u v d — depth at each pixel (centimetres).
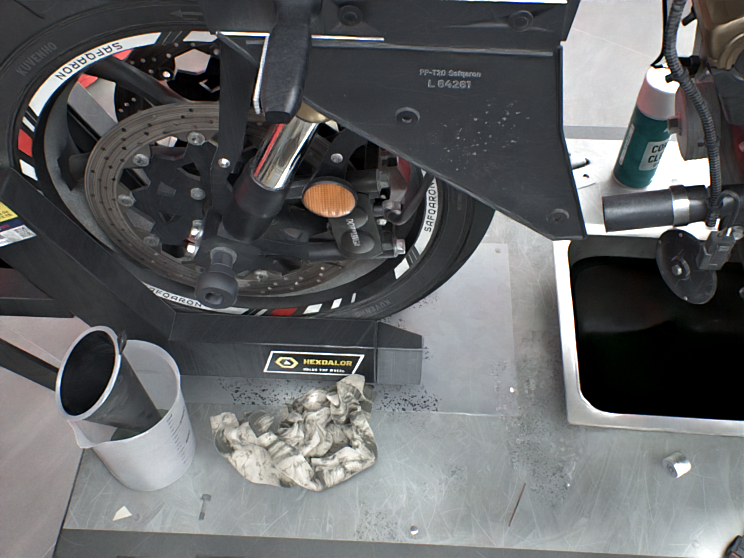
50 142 88.4
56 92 80.2
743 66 58.4
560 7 52.9
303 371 109.1
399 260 98.9
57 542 98.9
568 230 71.0
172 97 86.1
